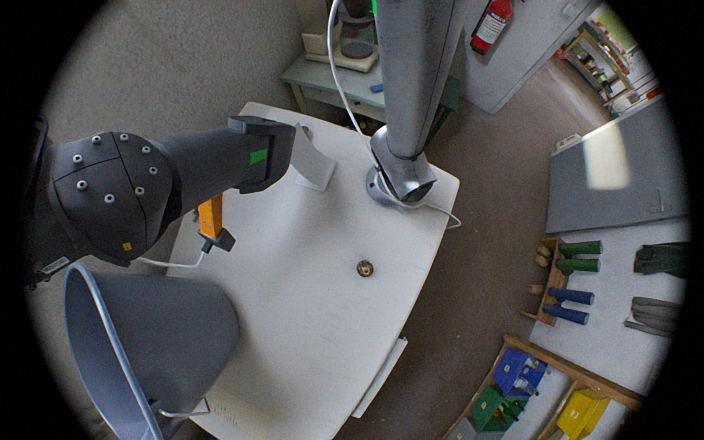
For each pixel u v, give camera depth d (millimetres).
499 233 1210
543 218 1223
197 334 194
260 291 344
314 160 346
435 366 1103
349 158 374
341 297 343
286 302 342
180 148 89
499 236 1208
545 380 737
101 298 80
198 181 105
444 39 53
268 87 534
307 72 537
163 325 146
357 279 347
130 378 68
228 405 306
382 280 347
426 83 82
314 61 545
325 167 355
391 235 356
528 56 665
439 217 360
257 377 321
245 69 401
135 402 117
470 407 980
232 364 323
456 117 1322
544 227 1214
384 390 1084
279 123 192
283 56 498
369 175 356
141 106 198
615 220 541
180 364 140
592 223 731
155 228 80
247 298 342
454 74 1168
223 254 352
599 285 658
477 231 1213
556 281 957
